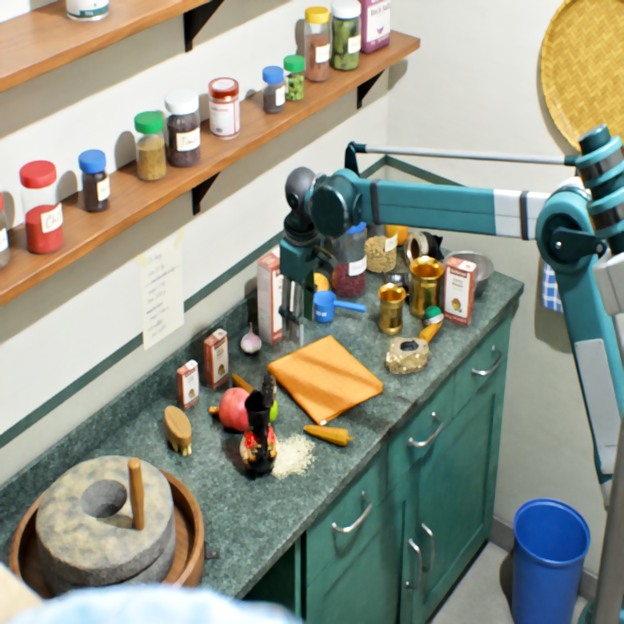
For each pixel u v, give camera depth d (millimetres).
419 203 2131
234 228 2790
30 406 2324
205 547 2227
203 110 2566
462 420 3047
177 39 2427
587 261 1897
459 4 3011
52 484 2213
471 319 2963
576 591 3211
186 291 2686
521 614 3261
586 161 1620
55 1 2097
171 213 2561
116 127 2333
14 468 2330
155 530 2102
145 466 2236
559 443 3280
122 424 2583
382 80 3238
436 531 3114
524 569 3177
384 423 2602
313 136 2996
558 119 2891
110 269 2430
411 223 2159
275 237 2962
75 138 2239
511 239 3153
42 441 2383
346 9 2763
